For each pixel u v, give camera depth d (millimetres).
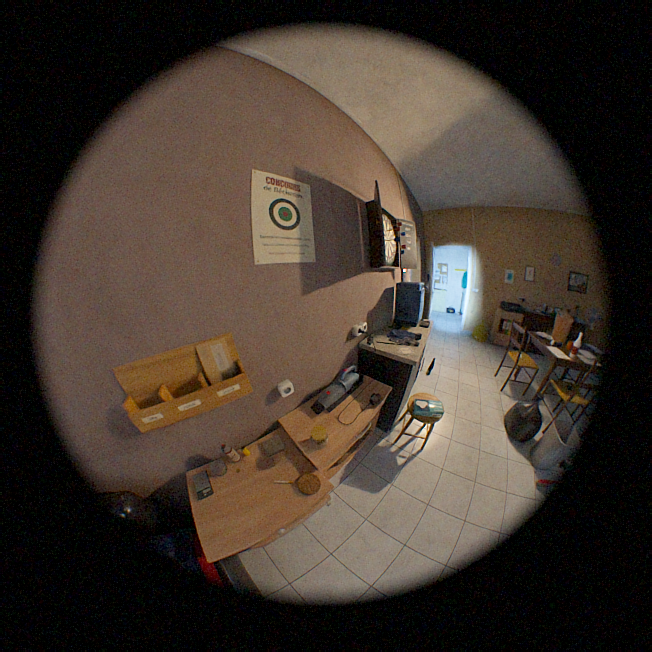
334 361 898
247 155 329
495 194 970
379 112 499
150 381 250
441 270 4030
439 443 723
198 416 372
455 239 2210
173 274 296
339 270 792
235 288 447
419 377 1616
